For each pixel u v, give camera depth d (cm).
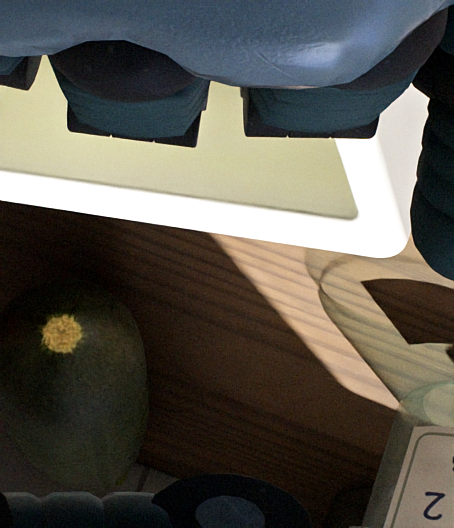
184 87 11.6
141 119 13.3
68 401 47.9
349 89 11.6
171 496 10.6
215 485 10.8
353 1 10.3
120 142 29.5
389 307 48.8
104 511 10.4
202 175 28.5
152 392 62.1
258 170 28.2
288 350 54.2
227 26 10.5
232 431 62.9
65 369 47.5
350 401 56.3
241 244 48.4
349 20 10.5
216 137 28.9
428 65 14.1
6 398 48.9
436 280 46.2
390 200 26.2
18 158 29.9
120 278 53.6
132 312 55.8
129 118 13.3
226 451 65.2
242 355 55.9
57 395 47.8
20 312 48.4
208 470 68.1
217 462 66.8
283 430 60.9
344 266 47.4
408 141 26.5
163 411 63.6
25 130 30.3
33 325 47.9
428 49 11.4
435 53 14.0
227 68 10.9
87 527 10.1
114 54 11.0
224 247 49.0
